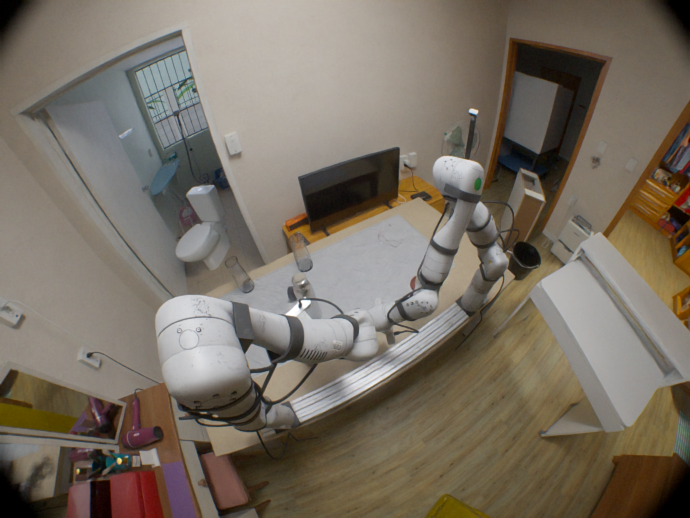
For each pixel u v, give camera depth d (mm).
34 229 499
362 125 1527
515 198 1883
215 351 168
